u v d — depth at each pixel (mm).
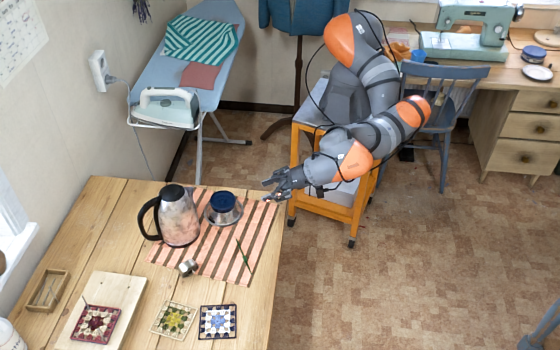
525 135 2470
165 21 2503
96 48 1768
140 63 2209
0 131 1271
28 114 1387
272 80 3147
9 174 1324
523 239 2494
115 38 1921
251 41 2969
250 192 1698
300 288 2275
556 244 2470
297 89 2842
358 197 2194
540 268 2360
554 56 2446
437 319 2156
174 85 1995
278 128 3034
